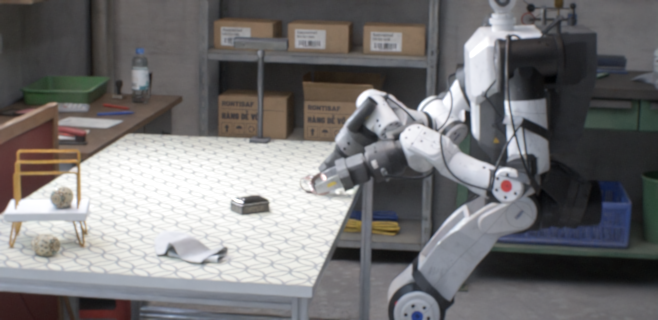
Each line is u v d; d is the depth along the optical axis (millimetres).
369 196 3765
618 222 5136
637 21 5263
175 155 3554
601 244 4836
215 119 5618
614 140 5381
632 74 5060
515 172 2660
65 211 2572
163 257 2523
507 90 2557
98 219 2816
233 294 2390
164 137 3826
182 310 3948
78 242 2582
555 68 2638
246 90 5408
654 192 4872
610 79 4889
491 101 2806
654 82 4774
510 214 2882
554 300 4791
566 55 2790
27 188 3422
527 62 2632
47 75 5031
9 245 2569
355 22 5438
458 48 5397
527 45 2637
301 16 5467
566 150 2854
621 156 5391
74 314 3826
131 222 2796
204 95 5136
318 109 5197
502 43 2644
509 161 2672
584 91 2804
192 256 2513
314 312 4607
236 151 3627
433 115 3176
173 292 2407
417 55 5104
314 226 2791
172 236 2576
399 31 5090
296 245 2632
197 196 3058
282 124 5229
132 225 2770
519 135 2661
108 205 2949
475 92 2806
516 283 5006
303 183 3224
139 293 2425
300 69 5516
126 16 5579
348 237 5214
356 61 5019
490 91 2785
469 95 2873
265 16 5489
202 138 3820
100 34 5501
